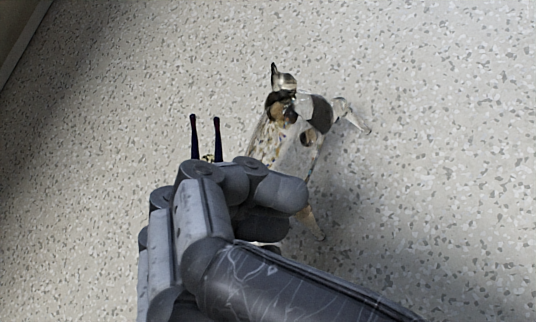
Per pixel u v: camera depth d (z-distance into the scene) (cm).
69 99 39.1
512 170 24.2
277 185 15.2
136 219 33.1
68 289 33.9
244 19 33.9
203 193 13.1
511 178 24.1
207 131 32.6
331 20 30.9
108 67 38.3
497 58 26.0
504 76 25.6
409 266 25.0
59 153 38.0
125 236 33.1
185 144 33.1
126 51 37.9
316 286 10.6
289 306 10.4
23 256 36.6
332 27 30.7
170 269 12.9
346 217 27.1
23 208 38.0
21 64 43.0
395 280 25.1
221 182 14.0
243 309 10.6
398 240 25.6
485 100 25.6
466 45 26.8
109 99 37.3
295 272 10.8
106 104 37.3
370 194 26.8
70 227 35.4
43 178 37.9
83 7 41.5
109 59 38.5
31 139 39.8
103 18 40.1
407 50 28.2
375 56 29.0
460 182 25.0
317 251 27.2
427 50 27.7
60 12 42.7
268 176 15.3
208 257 11.2
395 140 27.1
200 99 33.6
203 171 14.0
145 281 15.0
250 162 15.4
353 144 28.0
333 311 10.2
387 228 26.0
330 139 28.7
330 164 28.3
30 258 36.2
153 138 34.4
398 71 28.1
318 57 30.6
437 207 25.2
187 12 36.3
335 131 28.7
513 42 25.8
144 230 16.7
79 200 35.7
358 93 28.8
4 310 35.9
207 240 11.6
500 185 24.2
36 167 38.6
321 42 30.8
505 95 25.3
